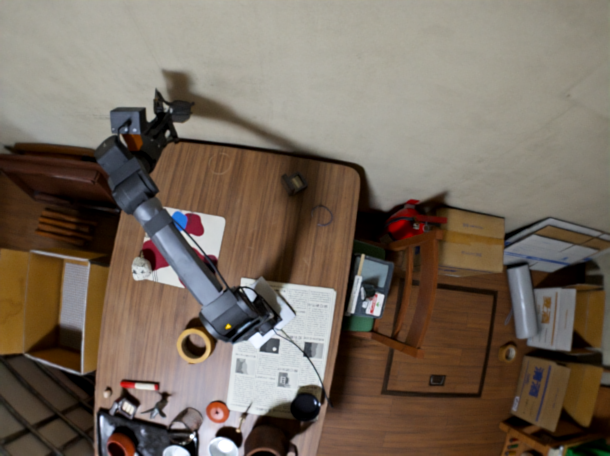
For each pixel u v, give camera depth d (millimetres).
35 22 502
